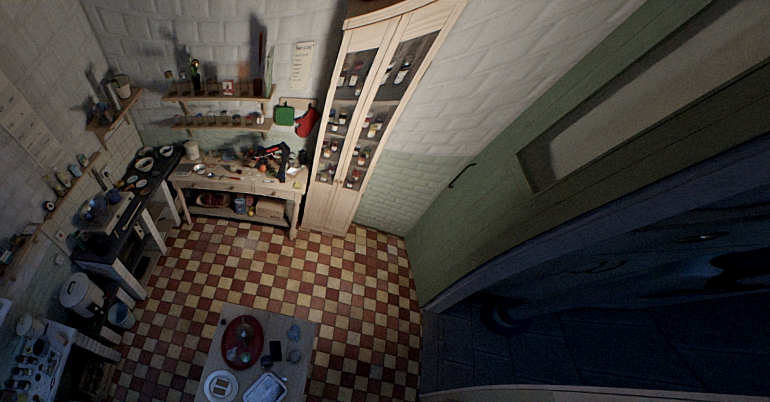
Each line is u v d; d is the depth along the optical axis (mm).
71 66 1590
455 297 2071
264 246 2897
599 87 1318
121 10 1589
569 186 1272
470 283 1818
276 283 2729
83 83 1663
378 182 2213
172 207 2782
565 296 1929
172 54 1644
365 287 2634
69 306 1862
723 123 1079
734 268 1607
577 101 1355
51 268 1880
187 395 2426
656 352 2178
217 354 1724
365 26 1186
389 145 1816
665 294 2081
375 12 1154
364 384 2312
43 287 1844
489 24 1346
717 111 1095
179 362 2538
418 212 2352
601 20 1372
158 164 2385
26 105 1388
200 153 2438
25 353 1737
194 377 2478
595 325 2278
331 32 1389
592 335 2248
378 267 2703
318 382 2363
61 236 1845
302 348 1689
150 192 2220
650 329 2243
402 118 1628
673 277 1644
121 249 2155
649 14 1307
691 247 1770
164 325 2681
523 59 1422
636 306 2263
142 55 1703
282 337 1725
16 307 1610
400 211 2448
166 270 2905
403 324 2463
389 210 2505
